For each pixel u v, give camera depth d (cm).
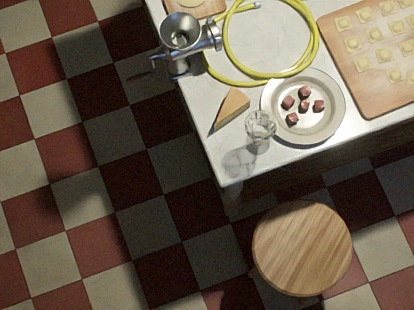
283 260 231.7
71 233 280.9
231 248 278.9
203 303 273.5
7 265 277.8
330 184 285.3
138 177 286.6
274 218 235.3
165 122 292.5
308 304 273.1
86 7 306.3
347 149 268.2
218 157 203.6
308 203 236.5
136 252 278.8
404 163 287.3
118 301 273.9
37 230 281.3
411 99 205.6
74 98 295.5
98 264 277.7
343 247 232.7
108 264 277.6
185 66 207.8
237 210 273.2
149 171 287.2
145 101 295.0
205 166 287.6
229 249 278.8
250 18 214.8
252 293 274.3
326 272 230.6
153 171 287.2
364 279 275.4
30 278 276.4
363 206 282.9
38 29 303.8
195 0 213.5
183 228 281.1
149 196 284.5
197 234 280.4
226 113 200.4
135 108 294.2
